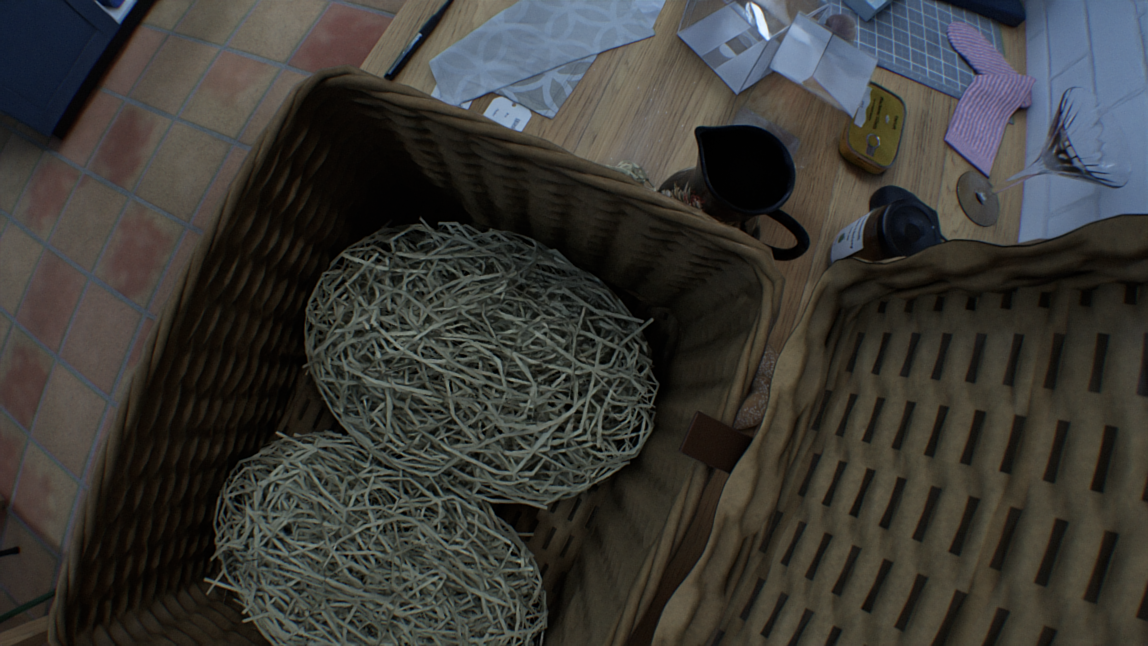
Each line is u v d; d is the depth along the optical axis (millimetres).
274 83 1465
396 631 327
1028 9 567
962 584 136
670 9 536
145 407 264
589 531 426
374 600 338
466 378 347
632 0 535
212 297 289
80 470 1220
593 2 533
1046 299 154
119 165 1408
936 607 139
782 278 262
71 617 229
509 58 516
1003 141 520
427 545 343
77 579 226
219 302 295
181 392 292
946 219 496
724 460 239
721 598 226
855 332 244
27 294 1319
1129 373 114
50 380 1268
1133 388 111
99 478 234
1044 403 139
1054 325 146
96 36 1331
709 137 350
